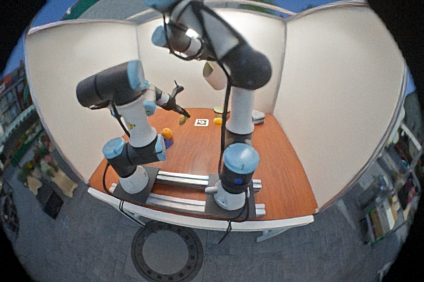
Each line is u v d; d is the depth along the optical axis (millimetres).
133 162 354
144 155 347
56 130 281
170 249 895
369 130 151
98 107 262
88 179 502
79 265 456
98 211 1073
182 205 409
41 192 709
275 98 927
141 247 869
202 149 688
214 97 1031
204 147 700
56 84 219
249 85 185
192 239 983
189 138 765
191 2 97
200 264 798
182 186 509
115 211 1119
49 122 233
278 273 638
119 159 334
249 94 281
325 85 347
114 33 434
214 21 127
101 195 449
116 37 471
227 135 384
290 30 470
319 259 592
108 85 181
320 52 304
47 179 1144
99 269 546
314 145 476
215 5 1187
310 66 419
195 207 405
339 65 222
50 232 523
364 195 748
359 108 184
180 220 406
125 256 759
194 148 695
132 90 219
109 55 492
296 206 410
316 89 420
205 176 553
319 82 384
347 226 714
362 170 173
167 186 513
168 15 123
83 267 466
